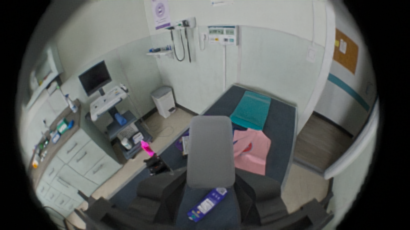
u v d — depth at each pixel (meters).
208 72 1.173
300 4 0.255
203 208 0.286
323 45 0.308
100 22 0.743
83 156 0.684
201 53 1.078
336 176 0.416
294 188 0.752
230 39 0.747
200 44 1.015
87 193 0.717
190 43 1.080
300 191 0.686
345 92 0.684
